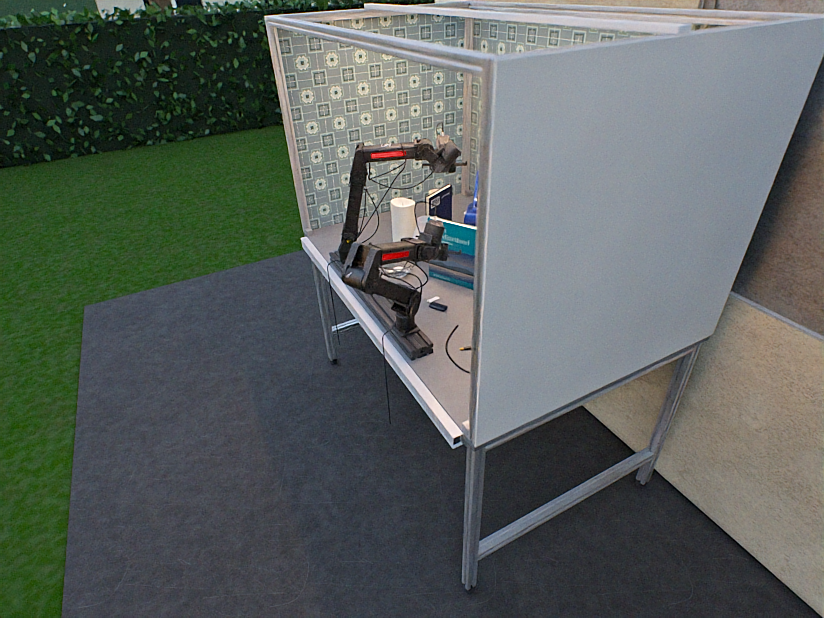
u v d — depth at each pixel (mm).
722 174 1143
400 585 1729
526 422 1278
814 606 1598
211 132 6923
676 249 1208
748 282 1510
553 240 979
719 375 1661
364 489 2058
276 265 3696
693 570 1734
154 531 1936
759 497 1661
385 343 1583
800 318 1406
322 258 2077
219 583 1759
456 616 1640
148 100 6388
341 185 2270
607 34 1576
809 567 1574
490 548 1595
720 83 983
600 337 1243
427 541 1859
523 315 1052
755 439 1611
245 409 2468
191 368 2746
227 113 6900
